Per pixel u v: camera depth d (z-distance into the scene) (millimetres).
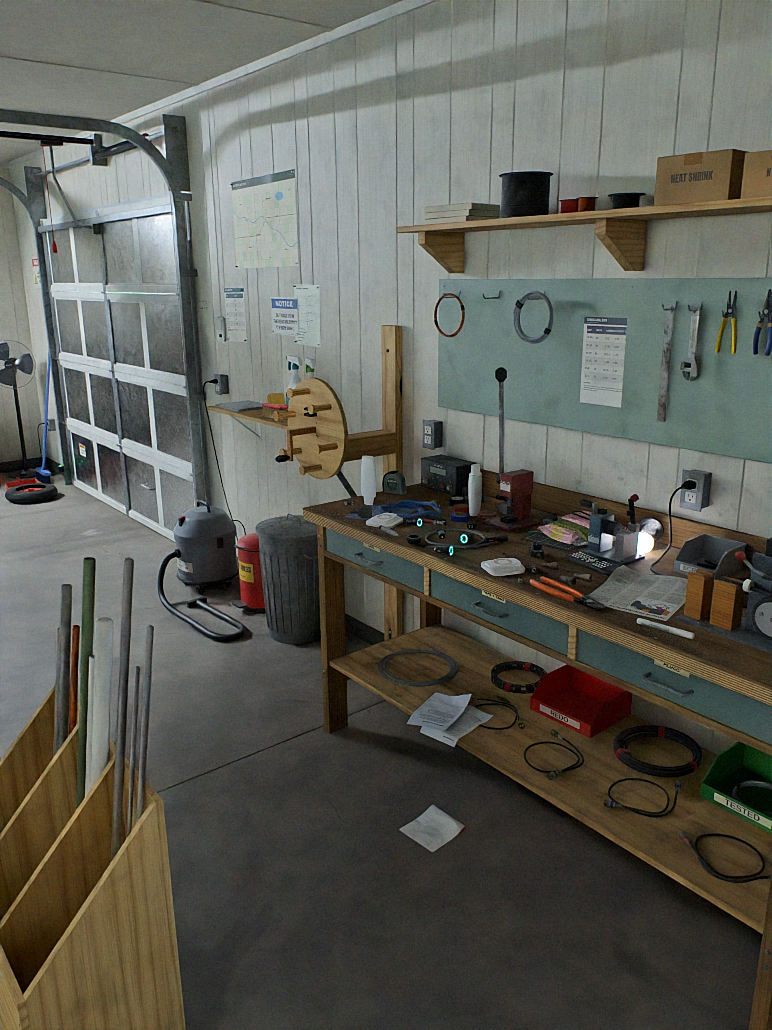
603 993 2004
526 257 2746
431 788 2812
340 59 3314
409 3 2933
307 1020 1940
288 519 3963
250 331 4282
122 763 1638
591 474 2696
